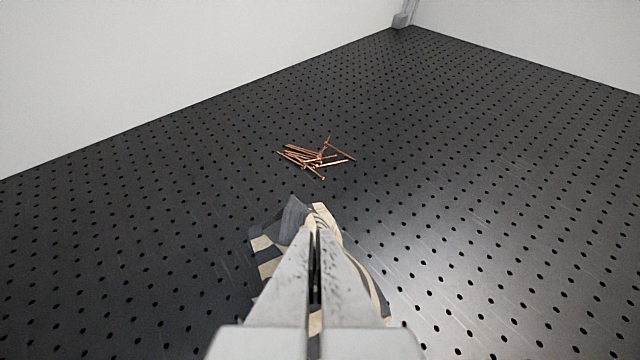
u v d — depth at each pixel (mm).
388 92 501
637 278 250
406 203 319
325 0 532
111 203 339
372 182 344
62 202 338
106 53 351
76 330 235
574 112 437
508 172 349
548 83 504
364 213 311
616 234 282
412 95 490
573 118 427
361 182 345
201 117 463
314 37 582
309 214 125
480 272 258
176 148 406
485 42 625
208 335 228
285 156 378
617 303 235
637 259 262
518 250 273
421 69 562
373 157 377
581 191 323
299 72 571
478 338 220
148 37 370
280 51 546
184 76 445
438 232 290
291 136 417
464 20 637
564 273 255
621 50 455
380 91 504
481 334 222
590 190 324
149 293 255
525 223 295
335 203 323
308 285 86
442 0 654
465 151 380
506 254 270
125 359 218
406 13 720
